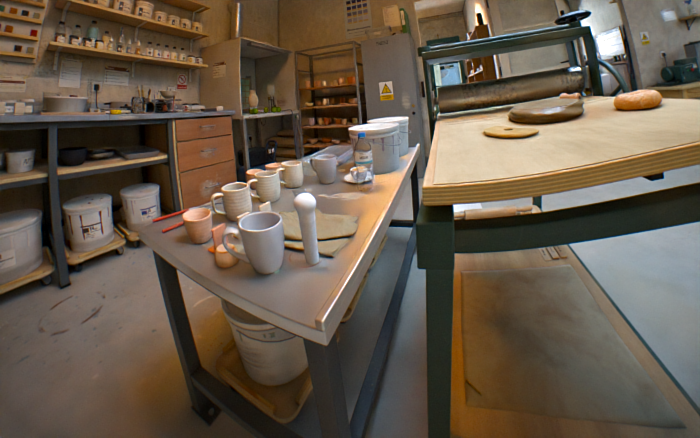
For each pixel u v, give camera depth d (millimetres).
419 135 2404
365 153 747
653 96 242
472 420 198
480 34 3278
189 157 1439
